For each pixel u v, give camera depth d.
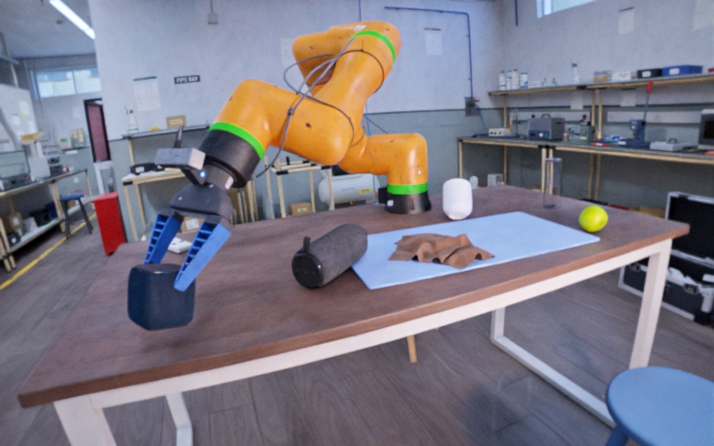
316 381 1.630
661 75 2.666
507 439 1.225
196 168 0.553
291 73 3.692
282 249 1.013
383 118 4.145
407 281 0.761
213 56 3.394
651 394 0.761
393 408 1.437
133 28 3.079
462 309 0.746
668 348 1.577
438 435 1.281
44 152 6.848
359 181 3.877
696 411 0.700
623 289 2.177
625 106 3.201
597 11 3.242
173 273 0.549
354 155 1.281
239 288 0.784
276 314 0.667
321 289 0.757
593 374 1.487
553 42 3.790
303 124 0.650
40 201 5.407
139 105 3.254
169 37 3.211
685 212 2.106
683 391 0.756
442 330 1.962
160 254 0.606
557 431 1.226
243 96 0.644
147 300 0.518
